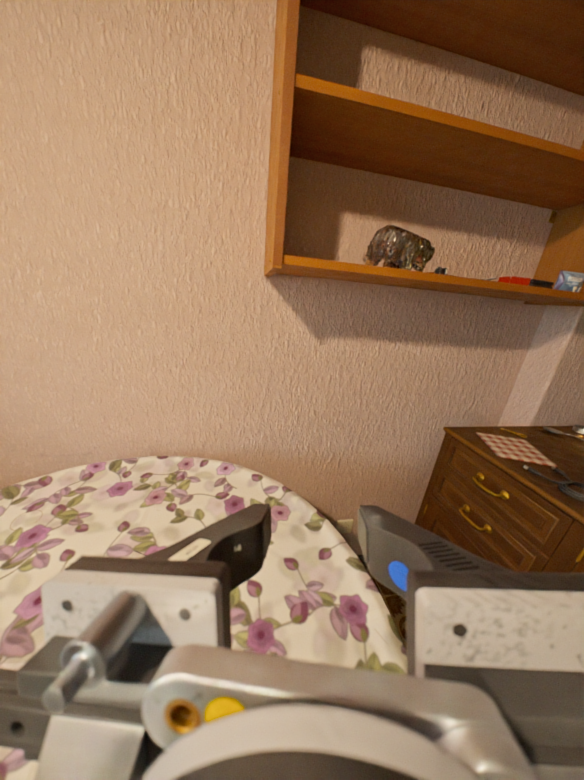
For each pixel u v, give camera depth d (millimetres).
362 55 645
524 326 1016
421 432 1125
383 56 652
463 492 895
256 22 593
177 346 829
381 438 1101
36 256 685
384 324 917
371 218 786
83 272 716
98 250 703
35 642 419
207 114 639
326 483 1141
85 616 58
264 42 607
